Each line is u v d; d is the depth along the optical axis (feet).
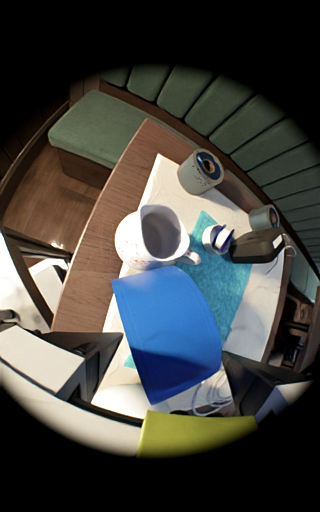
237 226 1.019
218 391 0.931
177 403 0.806
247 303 1.064
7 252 0.598
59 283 1.934
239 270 0.998
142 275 0.449
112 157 1.594
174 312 0.331
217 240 0.779
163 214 0.556
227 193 0.996
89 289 0.634
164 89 1.405
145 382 0.263
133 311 0.323
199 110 1.583
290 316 6.374
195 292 0.372
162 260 0.495
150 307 0.333
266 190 2.557
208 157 0.712
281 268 1.329
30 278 0.752
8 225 2.197
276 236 0.718
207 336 0.321
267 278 1.192
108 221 0.671
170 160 0.804
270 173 2.131
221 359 0.327
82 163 1.983
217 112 1.520
